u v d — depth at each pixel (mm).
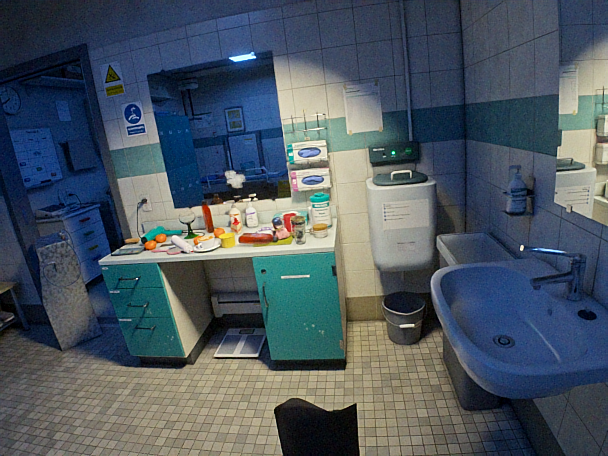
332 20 1812
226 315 2482
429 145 1944
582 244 922
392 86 1876
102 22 1971
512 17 1176
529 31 1076
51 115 3540
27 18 2016
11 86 2998
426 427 1440
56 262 2281
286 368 1970
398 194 1685
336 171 2062
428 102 1875
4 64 2134
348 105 1938
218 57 1950
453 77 1816
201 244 1801
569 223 984
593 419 857
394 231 1744
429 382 1705
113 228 3874
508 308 1111
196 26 1911
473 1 1514
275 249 1711
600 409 828
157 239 2050
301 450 1236
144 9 1919
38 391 1926
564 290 907
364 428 1490
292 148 1979
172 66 1999
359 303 2308
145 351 2026
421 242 1743
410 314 1920
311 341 1836
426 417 1494
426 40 1778
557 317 883
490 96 1493
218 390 1848
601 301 841
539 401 1195
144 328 1921
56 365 2187
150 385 1934
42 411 1754
